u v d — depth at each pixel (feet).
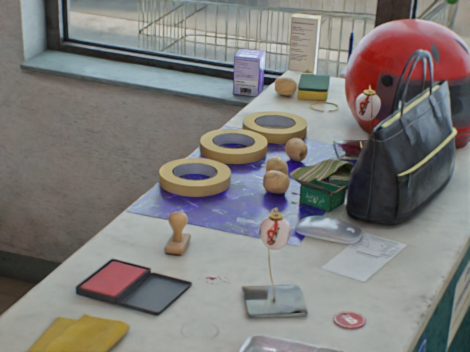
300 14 9.519
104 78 10.161
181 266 6.615
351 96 8.332
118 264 6.528
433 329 7.250
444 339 7.779
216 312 6.195
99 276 6.406
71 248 11.290
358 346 5.951
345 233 6.914
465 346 8.866
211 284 6.449
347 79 8.369
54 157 10.857
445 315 7.578
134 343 5.914
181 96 9.970
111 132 10.506
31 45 10.524
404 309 6.280
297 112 8.696
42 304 6.217
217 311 6.204
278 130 8.170
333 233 6.901
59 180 10.961
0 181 11.212
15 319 6.082
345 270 6.626
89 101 10.435
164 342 5.930
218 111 10.019
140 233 6.947
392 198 6.987
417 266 6.697
